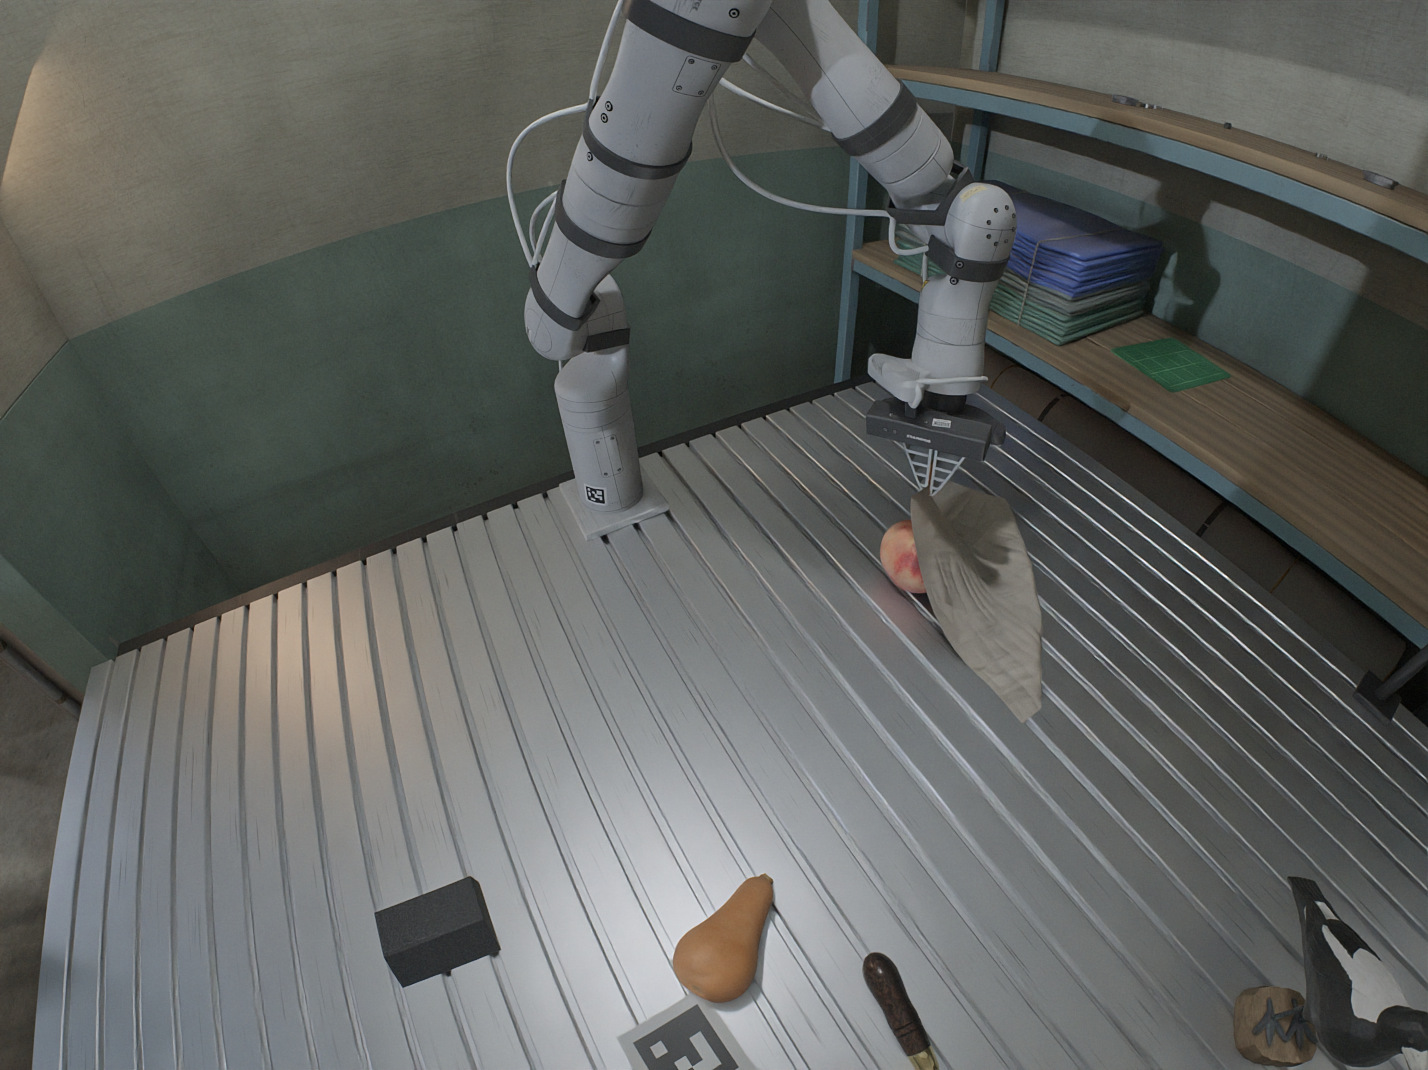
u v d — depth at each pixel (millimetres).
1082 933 448
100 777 528
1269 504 819
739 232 1532
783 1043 410
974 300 538
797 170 1494
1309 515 776
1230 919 432
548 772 588
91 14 589
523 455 1614
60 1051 312
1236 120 957
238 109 816
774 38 401
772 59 1269
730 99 1290
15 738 1234
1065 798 548
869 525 849
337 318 1150
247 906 457
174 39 688
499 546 829
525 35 1001
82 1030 331
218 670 659
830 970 446
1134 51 1073
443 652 696
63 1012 338
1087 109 845
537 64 1049
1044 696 638
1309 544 773
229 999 386
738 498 896
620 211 489
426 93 980
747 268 1613
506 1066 381
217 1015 376
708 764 597
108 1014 348
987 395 1098
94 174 730
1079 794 549
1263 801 513
